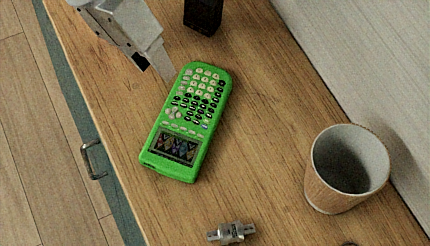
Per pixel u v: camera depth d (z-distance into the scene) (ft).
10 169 5.965
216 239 2.523
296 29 3.047
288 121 2.851
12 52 6.662
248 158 2.760
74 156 6.023
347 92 2.783
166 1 3.222
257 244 2.562
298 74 2.980
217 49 3.062
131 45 2.300
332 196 2.352
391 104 2.466
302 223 2.604
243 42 3.081
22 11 6.944
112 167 2.998
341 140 2.527
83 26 3.149
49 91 6.404
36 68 6.552
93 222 5.681
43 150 6.062
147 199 2.670
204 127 2.761
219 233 2.506
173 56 3.046
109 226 5.659
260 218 2.618
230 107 2.894
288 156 2.762
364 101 2.666
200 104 2.822
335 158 2.649
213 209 2.642
